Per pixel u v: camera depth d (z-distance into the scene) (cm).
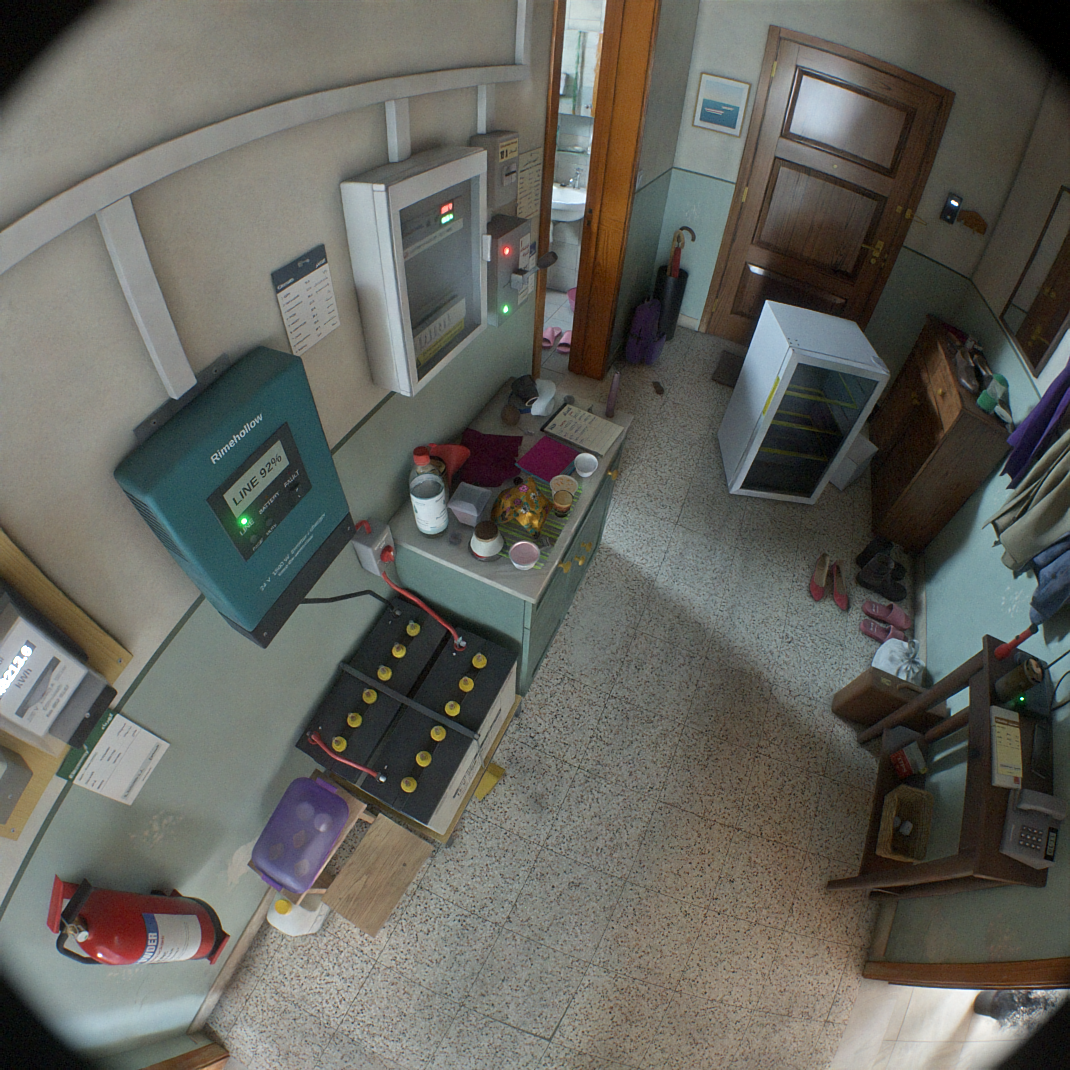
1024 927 69.4
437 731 118.8
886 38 150.3
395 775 115.4
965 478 185.2
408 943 129.1
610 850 151.8
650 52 155.2
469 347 136.0
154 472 52.6
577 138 275.8
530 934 133.9
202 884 93.8
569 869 147.6
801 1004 115.4
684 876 146.5
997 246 192.0
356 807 115.6
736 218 274.9
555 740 174.5
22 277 31.6
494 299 119.7
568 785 165.0
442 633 139.7
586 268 249.5
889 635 197.5
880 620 209.7
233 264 58.8
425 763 116.8
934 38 135.1
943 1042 93.4
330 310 81.2
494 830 154.3
